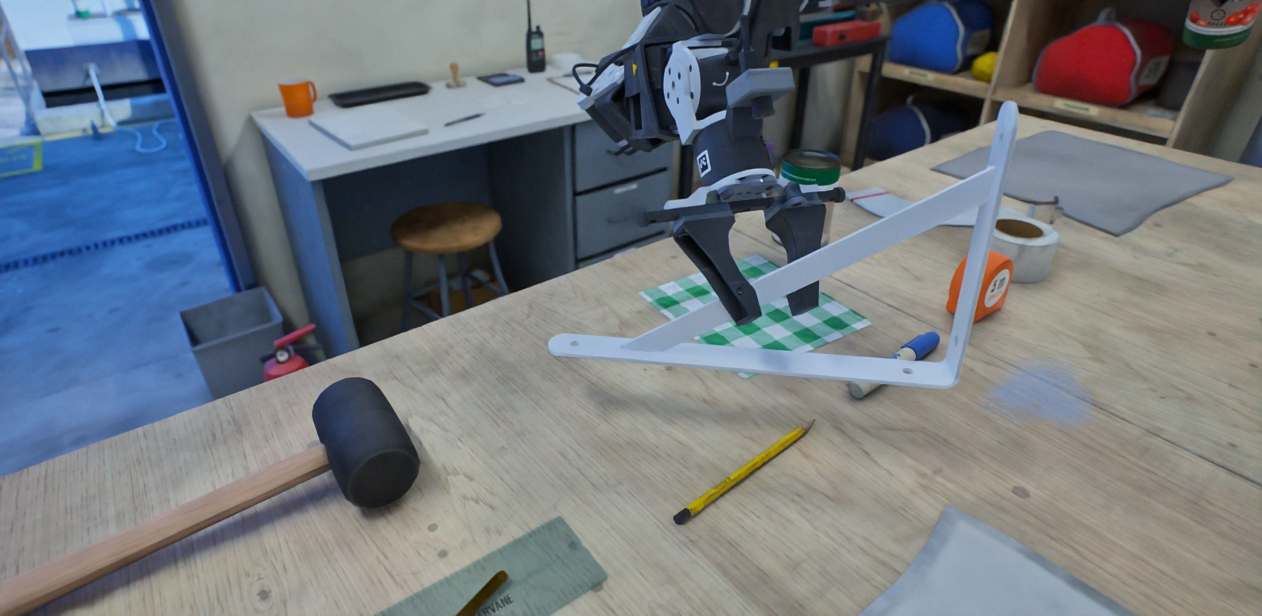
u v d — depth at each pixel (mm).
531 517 495
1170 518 495
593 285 786
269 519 491
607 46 2564
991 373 645
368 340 2265
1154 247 877
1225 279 804
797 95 3293
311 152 1606
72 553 434
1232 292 778
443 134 1725
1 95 4970
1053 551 470
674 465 540
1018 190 1037
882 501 509
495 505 504
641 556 466
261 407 598
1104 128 3111
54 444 1833
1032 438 568
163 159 3795
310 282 1985
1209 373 646
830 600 437
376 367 650
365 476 475
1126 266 831
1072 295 771
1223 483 525
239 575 451
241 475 528
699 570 456
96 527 485
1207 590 445
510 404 604
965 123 3368
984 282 692
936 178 1086
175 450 552
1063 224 937
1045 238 784
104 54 5204
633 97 646
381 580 448
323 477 527
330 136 1689
